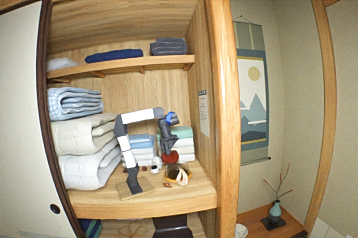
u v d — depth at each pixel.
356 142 0.644
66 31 0.898
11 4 0.388
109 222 1.379
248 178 1.345
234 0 1.138
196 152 1.373
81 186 0.747
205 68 0.871
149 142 1.208
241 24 1.167
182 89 1.515
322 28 0.750
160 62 1.069
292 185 1.226
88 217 0.660
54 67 0.935
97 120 0.890
